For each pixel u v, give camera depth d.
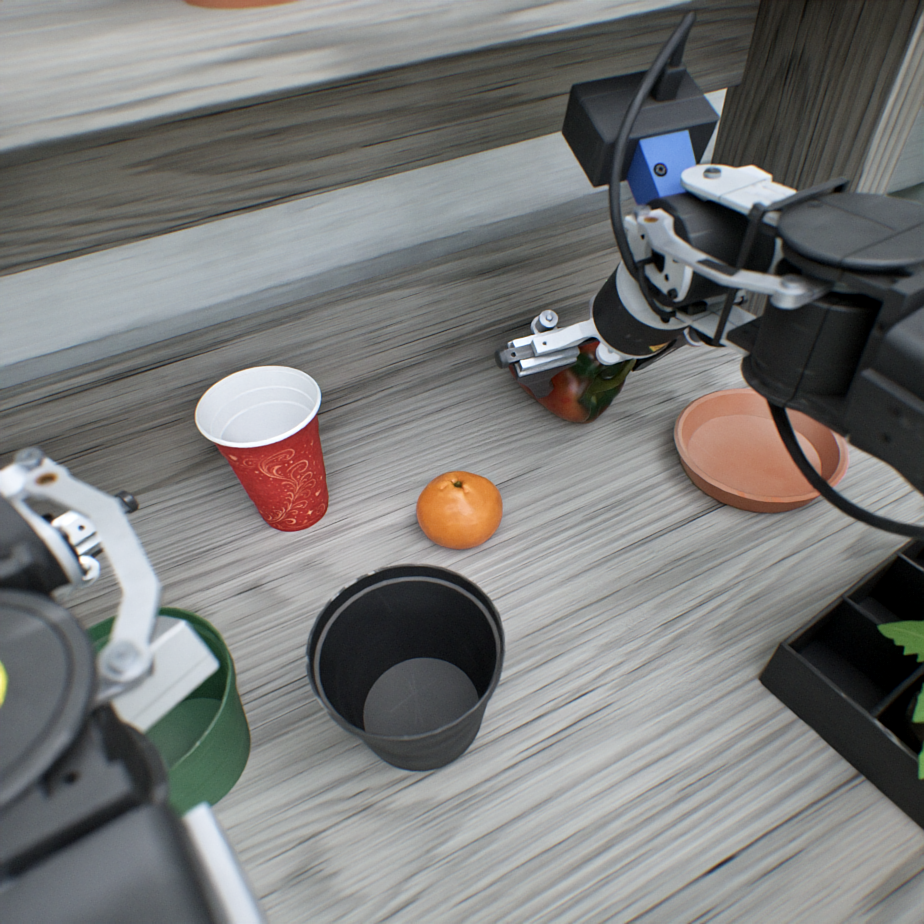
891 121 0.464
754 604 0.455
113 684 0.179
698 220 0.326
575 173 0.625
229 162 0.414
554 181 0.621
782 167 0.544
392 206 0.567
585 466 0.546
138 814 0.148
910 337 0.243
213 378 0.507
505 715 0.413
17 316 0.492
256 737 0.411
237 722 0.368
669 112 0.359
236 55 0.256
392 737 0.318
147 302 0.526
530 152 0.593
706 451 0.542
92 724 0.162
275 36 0.259
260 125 0.408
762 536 0.492
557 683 0.425
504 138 0.485
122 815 0.154
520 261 0.564
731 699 0.413
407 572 0.388
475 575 0.482
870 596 0.451
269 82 0.267
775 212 0.299
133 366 0.473
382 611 0.400
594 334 0.439
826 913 0.338
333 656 0.377
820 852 0.356
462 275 0.547
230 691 0.341
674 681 0.422
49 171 0.376
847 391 0.304
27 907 0.136
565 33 0.454
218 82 0.259
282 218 0.533
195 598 0.480
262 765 0.400
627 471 0.541
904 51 0.432
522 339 0.449
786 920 0.337
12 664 0.163
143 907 0.137
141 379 0.482
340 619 0.379
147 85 0.250
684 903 0.343
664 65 0.329
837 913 0.337
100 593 0.487
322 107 0.417
